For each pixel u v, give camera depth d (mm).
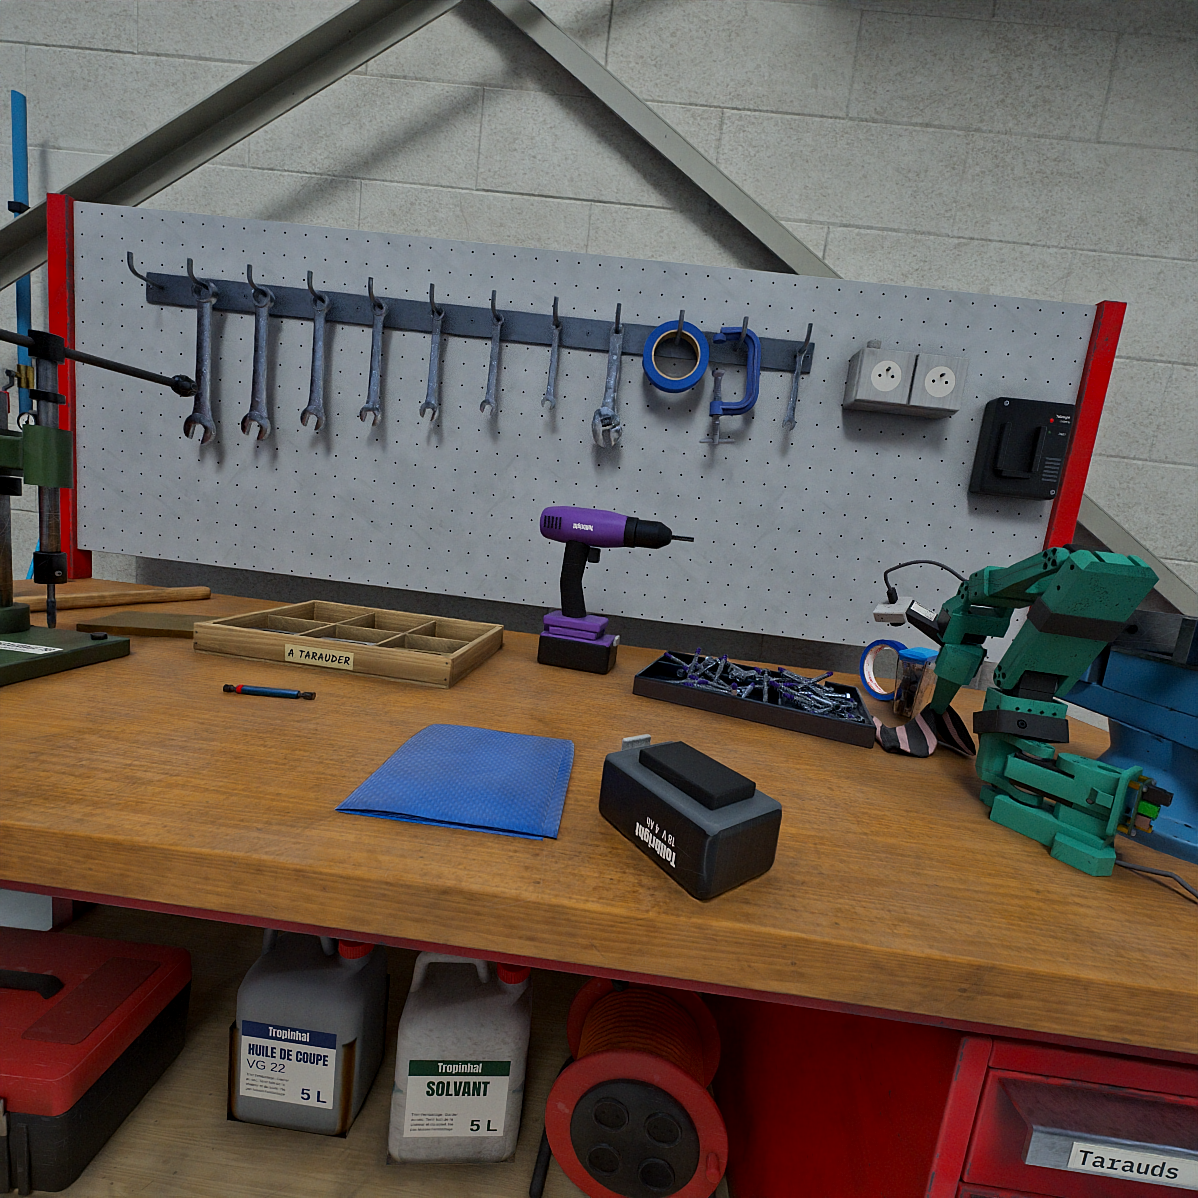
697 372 875
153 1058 774
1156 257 1051
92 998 725
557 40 1006
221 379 958
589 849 354
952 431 909
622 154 1072
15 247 1034
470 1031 707
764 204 1071
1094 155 1032
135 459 984
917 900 341
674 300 904
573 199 1088
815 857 376
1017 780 454
